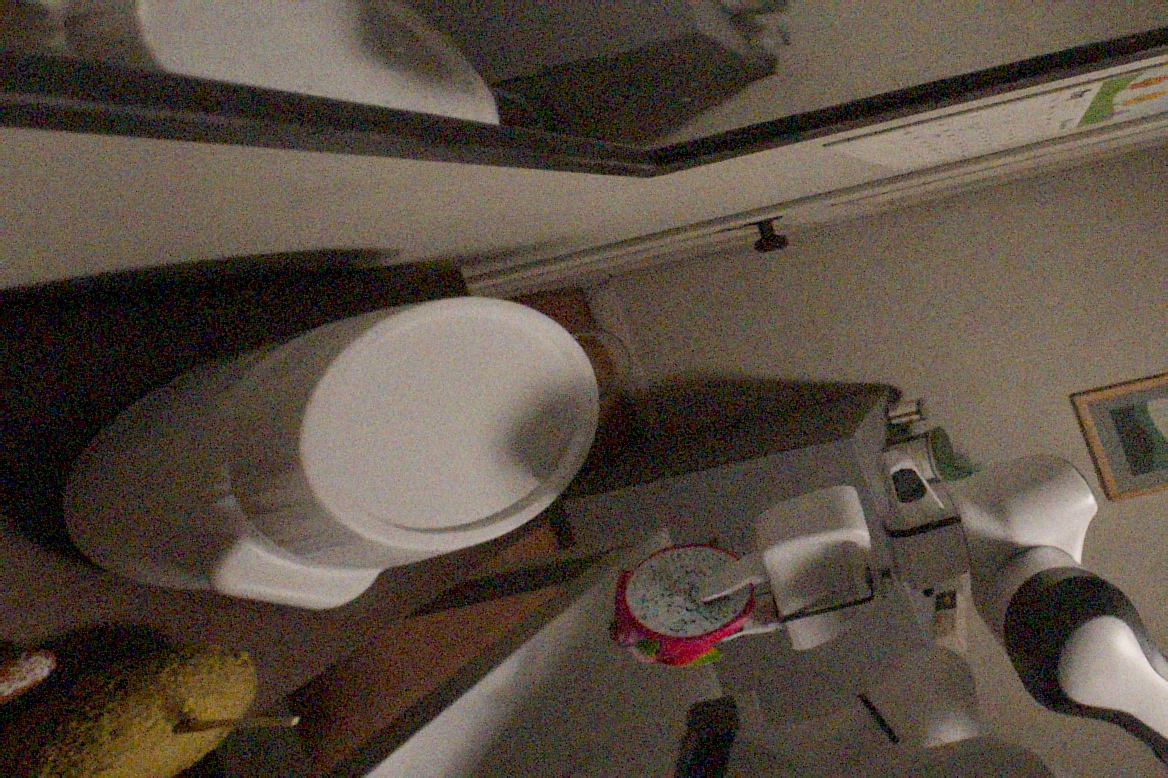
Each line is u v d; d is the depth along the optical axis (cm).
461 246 57.2
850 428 146.4
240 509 31.5
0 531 32.6
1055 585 43.8
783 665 140.8
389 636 108.6
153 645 36.1
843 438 140.2
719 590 42.3
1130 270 179.0
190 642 37.5
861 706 57.9
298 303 49.0
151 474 32.1
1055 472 53.4
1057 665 40.0
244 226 32.6
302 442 31.9
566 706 58.5
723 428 175.5
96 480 32.7
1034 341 180.0
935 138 56.7
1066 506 51.7
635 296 183.1
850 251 181.1
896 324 181.0
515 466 43.6
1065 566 47.2
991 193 179.8
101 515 32.2
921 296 180.7
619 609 40.1
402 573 49.3
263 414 32.6
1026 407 180.2
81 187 22.2
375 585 47.3
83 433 36.4
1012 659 42.1
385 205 35.2
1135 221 178.8
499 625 126.8
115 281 38.4
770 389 182.2
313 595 33.6
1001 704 181.4
